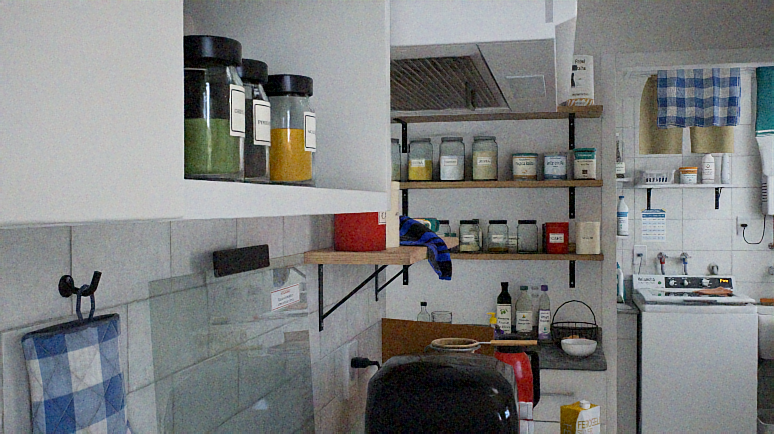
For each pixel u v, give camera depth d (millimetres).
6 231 661
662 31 3282
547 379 2999
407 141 3526
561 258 3141
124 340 843
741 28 3213
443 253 1641
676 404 4348
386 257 1401
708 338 4307
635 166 5026
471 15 736
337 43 735
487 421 1328
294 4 744
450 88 1057
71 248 751
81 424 708
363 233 1434
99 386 736
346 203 588
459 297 3484
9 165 198
